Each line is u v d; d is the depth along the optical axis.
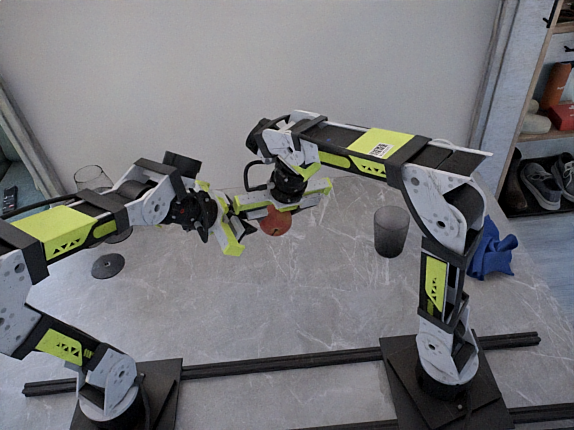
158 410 0.794
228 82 1.065
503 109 1.522
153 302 1.014
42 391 0.863
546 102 1.997
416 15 0.988
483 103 1.106
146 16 0.951
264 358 0.873
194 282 1.047
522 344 0.869
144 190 0.670
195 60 1.023
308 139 0.618
